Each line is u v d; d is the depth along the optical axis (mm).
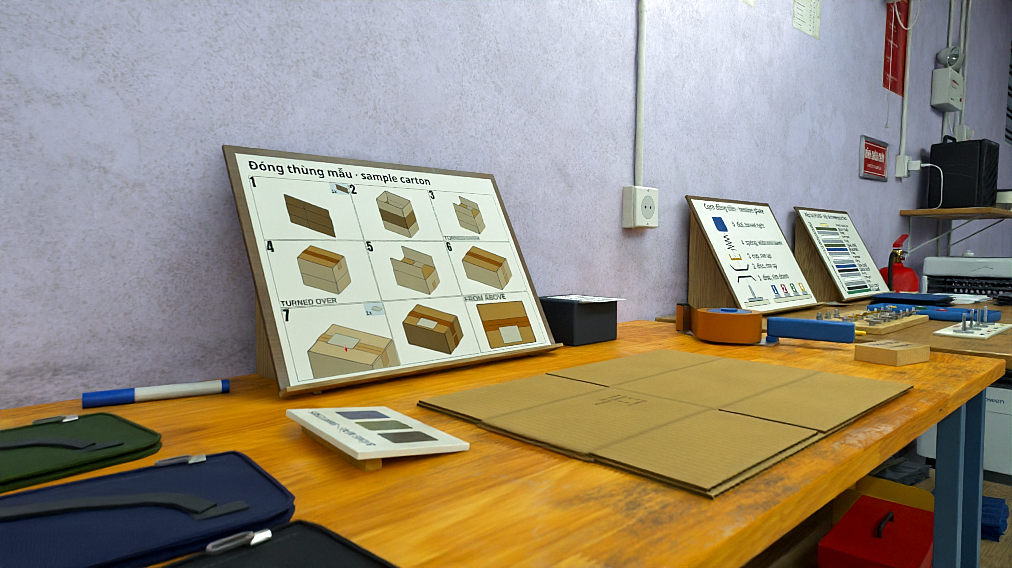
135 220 731
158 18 739
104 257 712
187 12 760
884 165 2570
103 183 708
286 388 672
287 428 586
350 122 914
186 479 432
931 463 2800
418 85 993
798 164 2013
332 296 772
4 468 453
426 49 1001
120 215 721
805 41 2001
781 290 1615
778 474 478
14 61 652
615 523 392
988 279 2835
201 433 571
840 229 2126
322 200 826
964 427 986
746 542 390
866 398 687
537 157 1187
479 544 364
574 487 448
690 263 1557
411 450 491
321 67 880
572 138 1254
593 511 409
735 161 1725
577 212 1275
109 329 719
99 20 700
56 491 417
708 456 494
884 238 2644
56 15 674
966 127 3366
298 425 596
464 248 954
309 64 867
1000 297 1836
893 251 2411
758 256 1618
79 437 533
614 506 417
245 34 807
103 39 703
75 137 689
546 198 1210
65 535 348
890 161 2647
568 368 834
